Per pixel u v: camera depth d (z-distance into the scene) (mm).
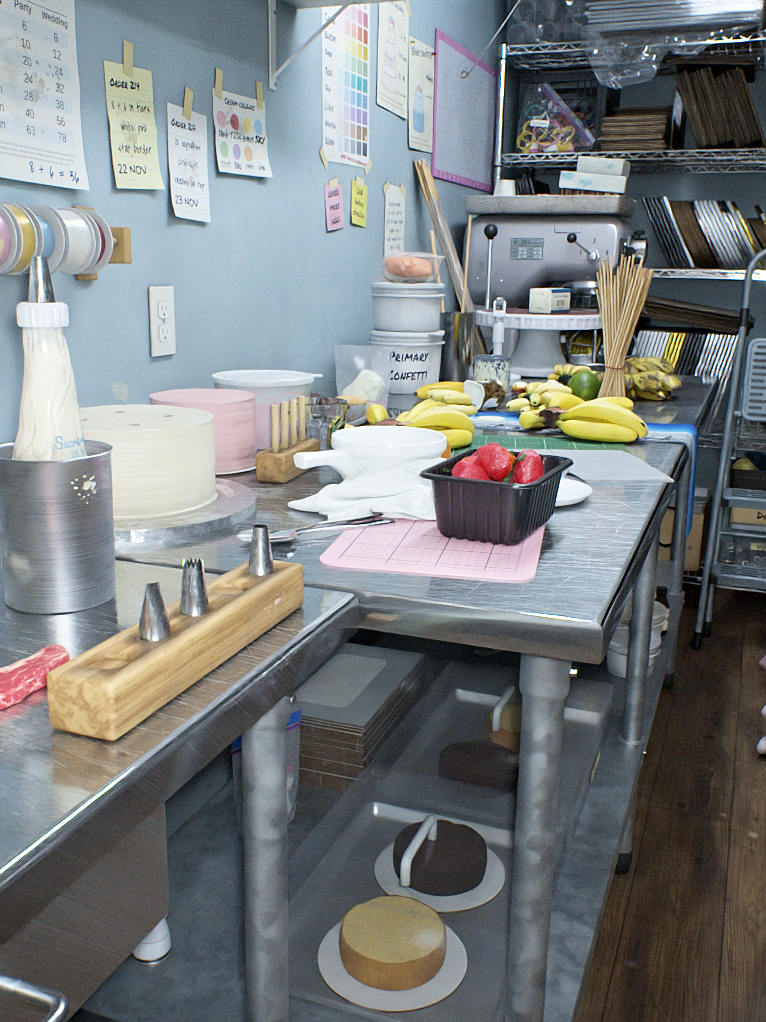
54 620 835
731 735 2666
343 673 1947
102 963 616
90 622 832
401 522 1159
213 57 1743
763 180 3627
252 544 839
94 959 607
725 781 2427
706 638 3360
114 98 1497
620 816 1709
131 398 1618
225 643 749
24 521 829
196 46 1690
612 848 1615
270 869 910
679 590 2872
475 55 3185
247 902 927
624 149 3267
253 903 921
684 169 3682
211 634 727
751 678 3039
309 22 2074
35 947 551
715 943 1844
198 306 1780
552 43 3257
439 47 2839
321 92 2161
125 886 631
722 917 1919
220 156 1788
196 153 1721
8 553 845
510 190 3029
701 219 3267
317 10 2103
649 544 1195
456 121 3056
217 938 1385
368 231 2493
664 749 2582
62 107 1388
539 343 2708
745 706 2844
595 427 1687
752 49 3286
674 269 3279
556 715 951
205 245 1782
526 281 3048
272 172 1989
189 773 653
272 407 1354
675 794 2363
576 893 1498
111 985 1292
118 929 629
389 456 1268
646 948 1828
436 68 2834
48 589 843
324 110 2182
